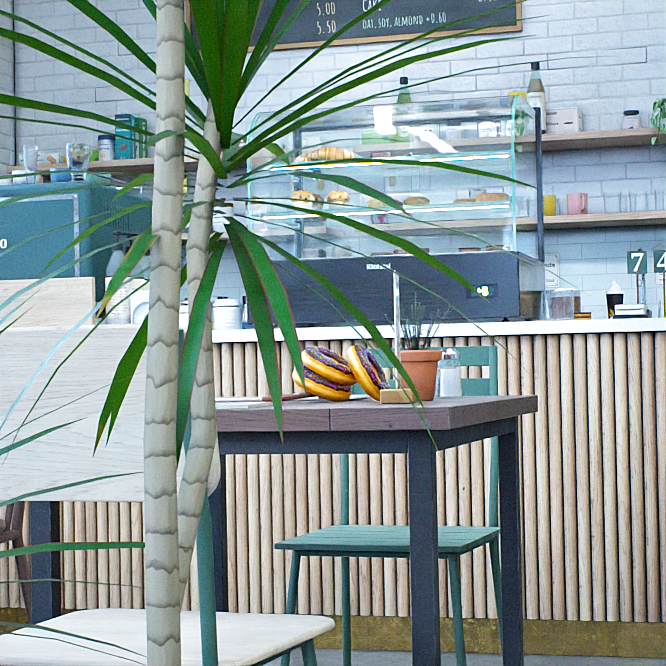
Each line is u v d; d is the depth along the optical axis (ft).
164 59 4.000
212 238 4.645
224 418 7.288
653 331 13.877
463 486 14.236
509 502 9.505
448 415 7.005
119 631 6.740
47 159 22.757
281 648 6.354
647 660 13.815
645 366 13.822
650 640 13.933
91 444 5.998
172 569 4.031
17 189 15.620
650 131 20.175
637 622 13.966
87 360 5.939
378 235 4.918
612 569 13.868
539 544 14.058
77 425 6.004
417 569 7.141
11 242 15.613
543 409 14.061
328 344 14.654
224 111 4.483
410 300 14.504
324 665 13.885
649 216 20.160
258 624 6.855
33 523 7.659
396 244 4.964
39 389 6.030
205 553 5.842
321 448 7.278
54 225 15.491
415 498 7.149
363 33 22.147
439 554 9.938
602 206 21.243
